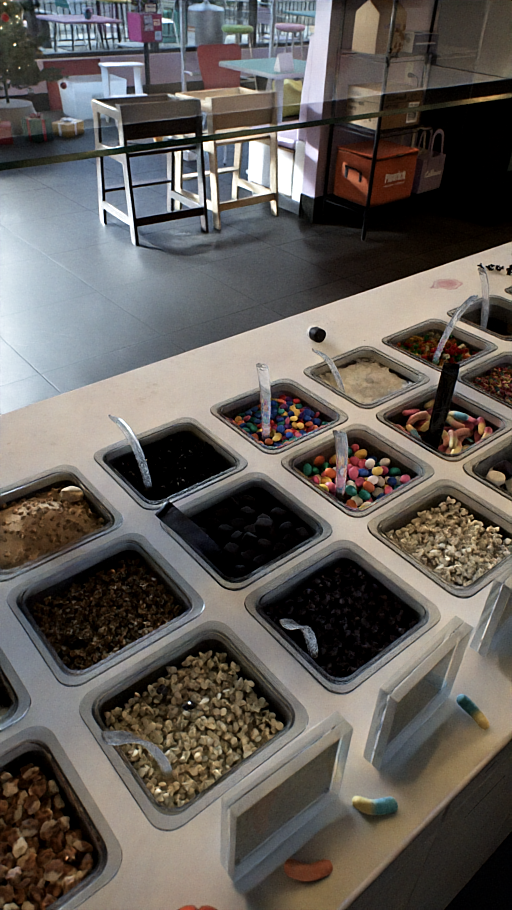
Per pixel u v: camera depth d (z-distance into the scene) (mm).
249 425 1074
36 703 654
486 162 4391
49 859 559
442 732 646
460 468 981
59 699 658
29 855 555
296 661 704
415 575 808
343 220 4571
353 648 754
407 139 4705
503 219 4719
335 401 1113
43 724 637
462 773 615
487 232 4484
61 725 637
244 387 1137
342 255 4045
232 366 1192
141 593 798
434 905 1089
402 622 783
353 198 4275
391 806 579
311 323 1342
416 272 3875
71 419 1041
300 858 552
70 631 741
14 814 582
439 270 1595
